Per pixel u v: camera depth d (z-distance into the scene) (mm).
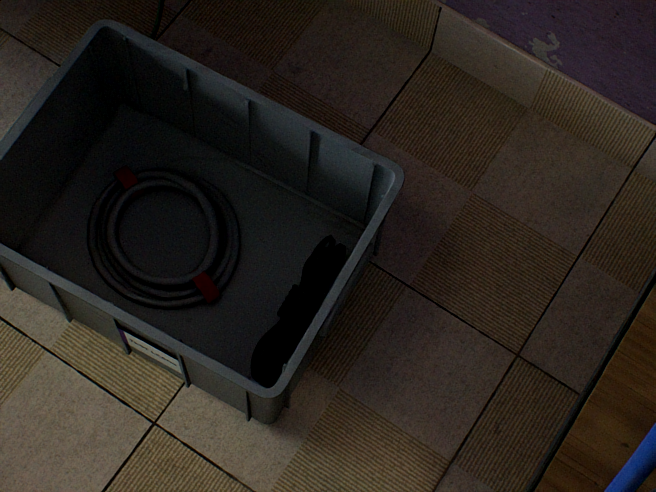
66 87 1241
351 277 1154
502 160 1402
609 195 1390
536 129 1421
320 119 1411
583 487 1099
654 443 440
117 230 1327
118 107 1396
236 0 1473
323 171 1284
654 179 1394
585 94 1335
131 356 1282
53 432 1245
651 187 1397
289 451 1249
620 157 1399
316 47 1452
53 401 1258
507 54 1362
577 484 1100
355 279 1156
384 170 1207
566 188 1391
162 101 1345
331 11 1474
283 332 1276
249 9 1469
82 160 1368
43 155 1268
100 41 1265
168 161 1375
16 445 1237
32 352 1278
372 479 1241
